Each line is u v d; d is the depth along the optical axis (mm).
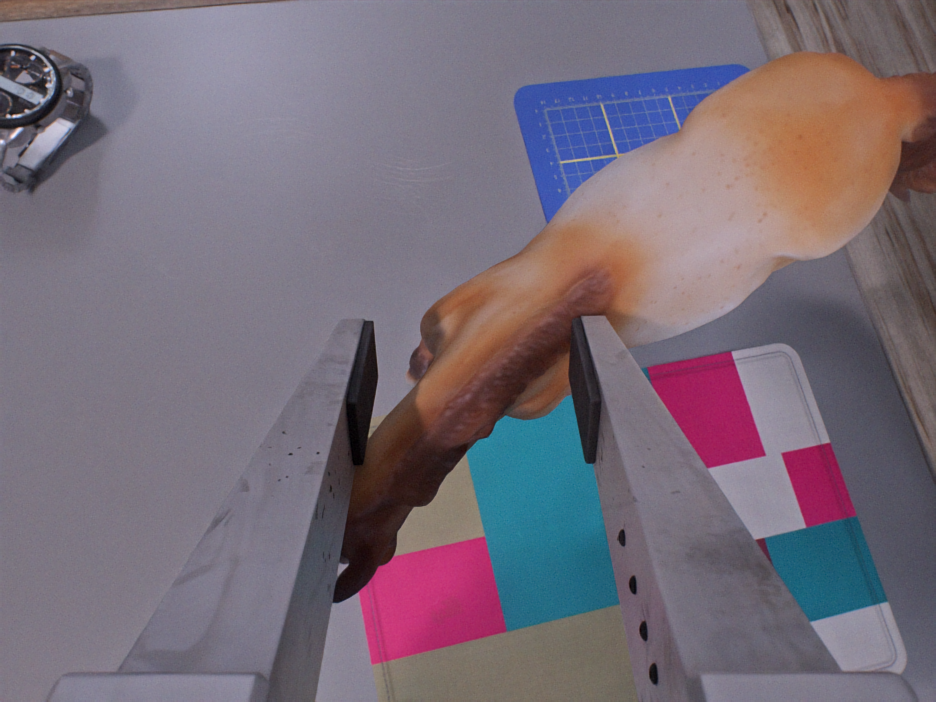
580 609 423
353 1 527
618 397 143
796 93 184
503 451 444
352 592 160
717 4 571
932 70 1726
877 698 83
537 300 179
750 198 181
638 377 149
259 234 466
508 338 171
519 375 168
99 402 423
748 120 182
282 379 440
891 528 464
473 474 437
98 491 409
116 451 416
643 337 202
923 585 456
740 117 182
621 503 128
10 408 415
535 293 181
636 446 130
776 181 180
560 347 175
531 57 533
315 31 515
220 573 106
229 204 469
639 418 137
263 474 125
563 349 176
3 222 446
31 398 418
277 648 95
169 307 444
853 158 183
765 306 499
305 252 466
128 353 433
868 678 85
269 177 478
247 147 482
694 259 187
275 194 475
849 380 491
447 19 533
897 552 460
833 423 480
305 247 467
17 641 382
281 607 100
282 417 139
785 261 196
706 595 101
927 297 1539
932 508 472
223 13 510
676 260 187
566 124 518
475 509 431
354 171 487
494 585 420
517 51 533
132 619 392
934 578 458
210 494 416
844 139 182
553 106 521
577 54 540
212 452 423
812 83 186
